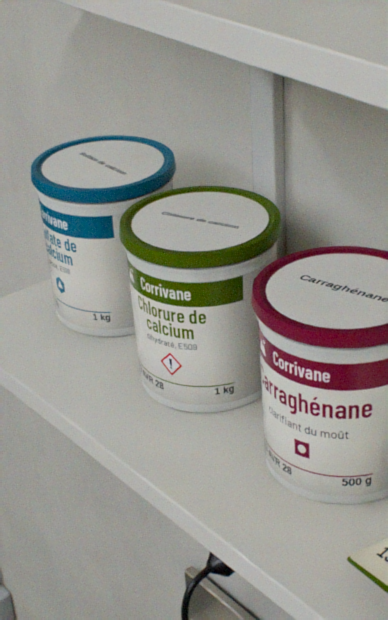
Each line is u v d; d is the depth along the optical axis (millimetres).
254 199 815
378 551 652
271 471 744
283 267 724
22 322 934
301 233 931
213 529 704
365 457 698
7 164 1307
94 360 879
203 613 1269
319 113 863
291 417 698
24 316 943
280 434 714
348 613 638
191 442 782
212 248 752
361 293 691
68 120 1163
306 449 703
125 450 778
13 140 1274
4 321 937
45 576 1691
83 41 1088
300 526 703
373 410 681
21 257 1366
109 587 1513
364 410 680
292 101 882
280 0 541
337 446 693
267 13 524
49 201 865
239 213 796
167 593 1377
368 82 461
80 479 1462
